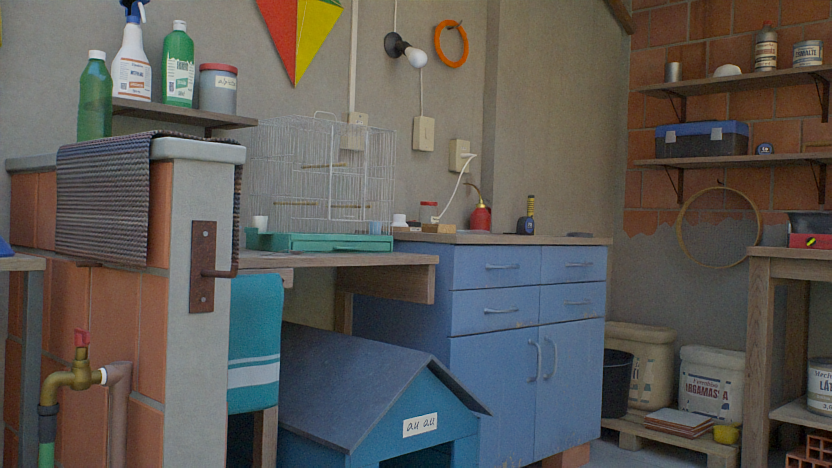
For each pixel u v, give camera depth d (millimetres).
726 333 3124
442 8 2560
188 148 1018
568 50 3176
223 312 1077
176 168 1014
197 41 1867
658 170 3370
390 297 2043
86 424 1209
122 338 1117
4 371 1559
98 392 1174
